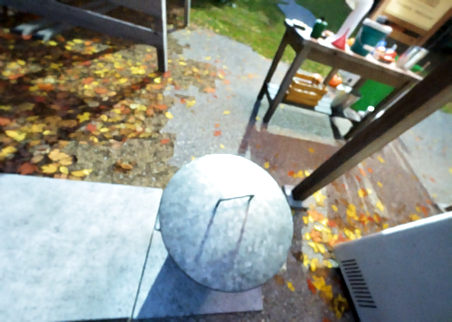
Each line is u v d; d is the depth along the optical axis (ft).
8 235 2.331
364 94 8.463
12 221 2.436
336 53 4.157
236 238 1.406
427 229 2.120
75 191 2.905
